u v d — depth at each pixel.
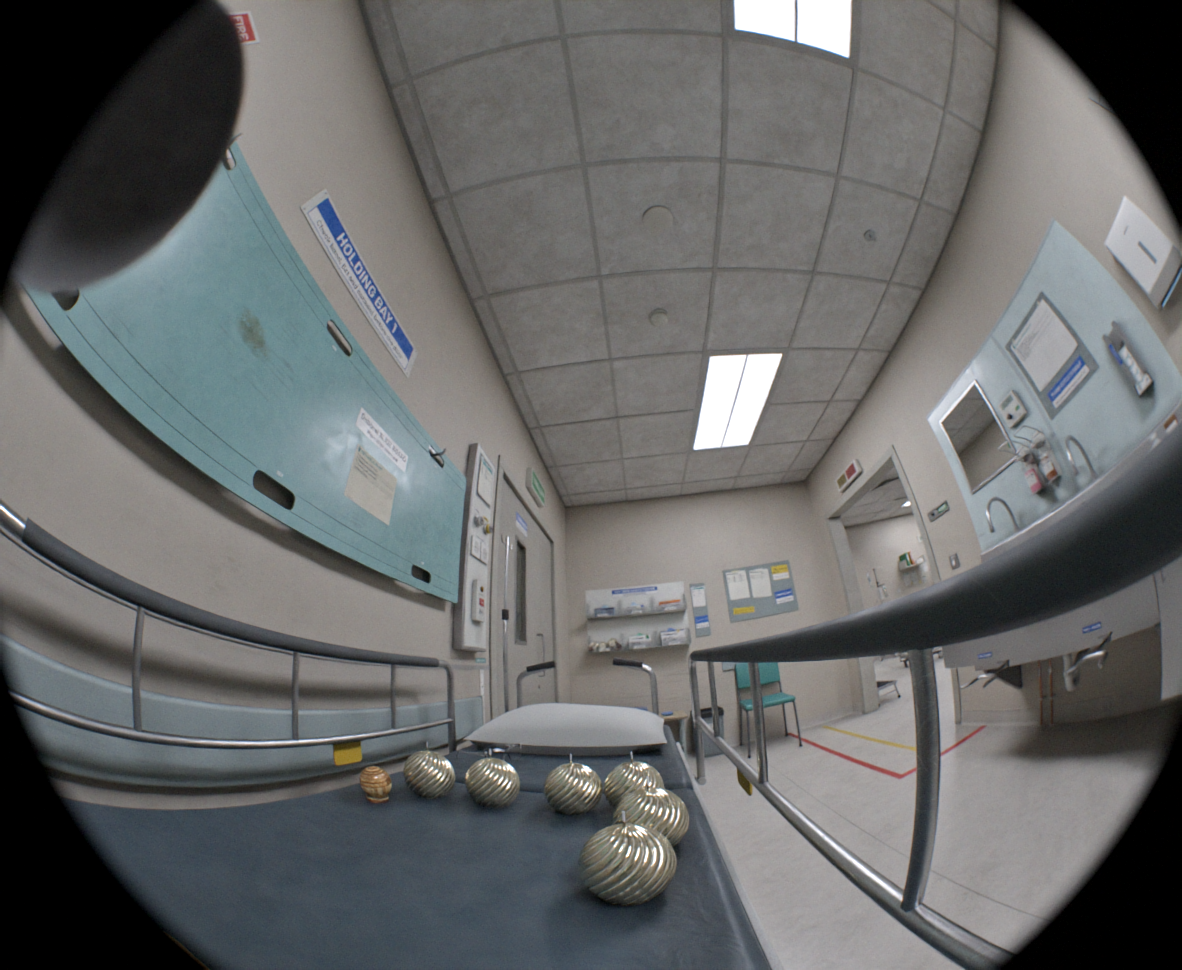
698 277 1.661
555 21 0.533
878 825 0.719
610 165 1.132
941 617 0.097
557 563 3.323
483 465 1.664
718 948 0.097
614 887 0.182
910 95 0.522
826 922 0.322
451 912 0.142
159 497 0.266
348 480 0.754
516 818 0.393
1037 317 0.717
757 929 0.145
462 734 1.064
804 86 0.694
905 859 0.426
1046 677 0.641
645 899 0.177
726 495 3.920
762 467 3.529
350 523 0.744
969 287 1.131
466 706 1.154
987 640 0.836
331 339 0.691
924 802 0.077
